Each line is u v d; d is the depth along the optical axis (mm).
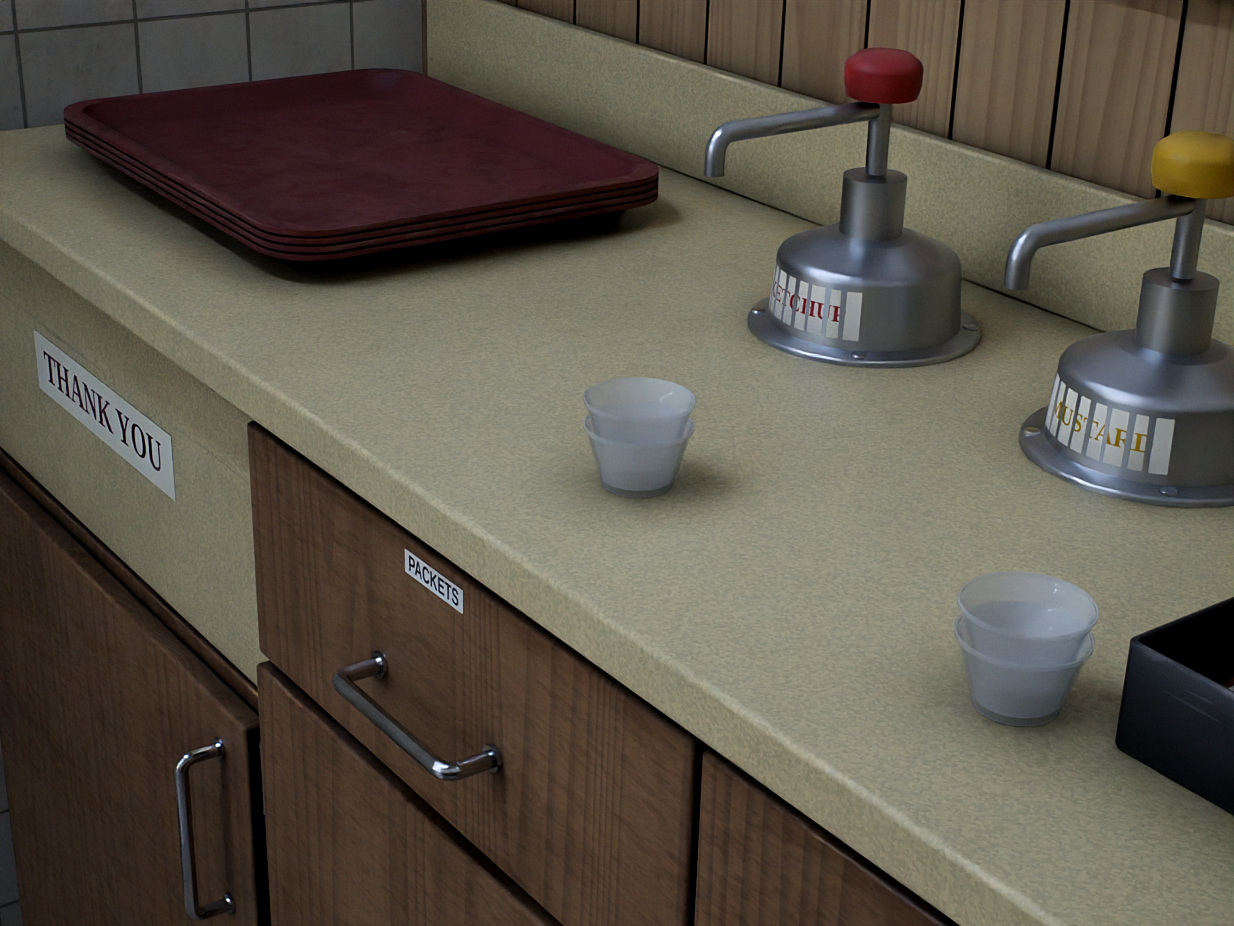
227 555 1312
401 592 1072
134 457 1415
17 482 1662
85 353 1451
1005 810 746
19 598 1664
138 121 1591
